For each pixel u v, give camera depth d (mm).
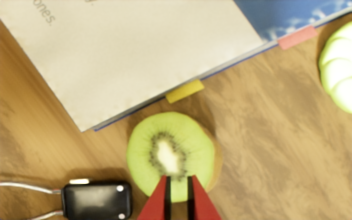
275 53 207
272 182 230
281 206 233
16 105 258
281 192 230
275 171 228
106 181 248
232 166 234
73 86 205
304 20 164
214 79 222
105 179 258
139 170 225
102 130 249
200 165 198
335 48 182
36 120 258
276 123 219
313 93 208
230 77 219
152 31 186
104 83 200
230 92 221
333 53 184
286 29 168
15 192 277
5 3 200
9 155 270
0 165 274
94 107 205
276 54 207
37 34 201
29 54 205
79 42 197
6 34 245
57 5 193
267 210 236
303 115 214
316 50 200
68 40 198
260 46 174
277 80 212
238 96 221
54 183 268
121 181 245
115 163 253
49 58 203
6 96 258
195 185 147
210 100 226
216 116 228
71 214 255
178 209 251
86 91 204
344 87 187
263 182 232
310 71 205
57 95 208
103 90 201
